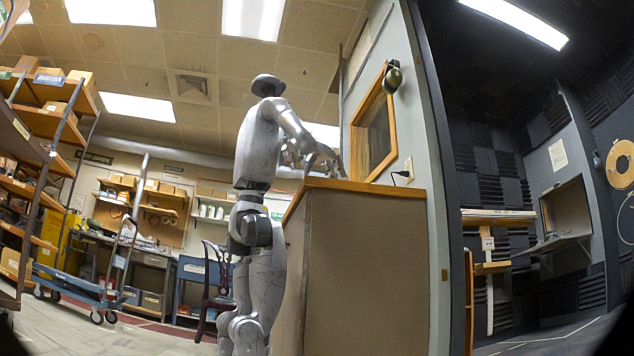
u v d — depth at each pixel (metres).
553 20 1.948
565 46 2.162
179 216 4.336
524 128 2.947
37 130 2.545
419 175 1.289
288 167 4.820
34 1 2.283
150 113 4.194
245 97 3.766
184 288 3.730
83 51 3.074
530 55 2.370
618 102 1.951
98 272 3.364
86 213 3.968
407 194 1.176
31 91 2.508
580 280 1.765
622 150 1.853
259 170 1.055
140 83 3.623
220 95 3.810
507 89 2.804
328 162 1.247
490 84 2.768
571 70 2.385
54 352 0.695
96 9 2.552
